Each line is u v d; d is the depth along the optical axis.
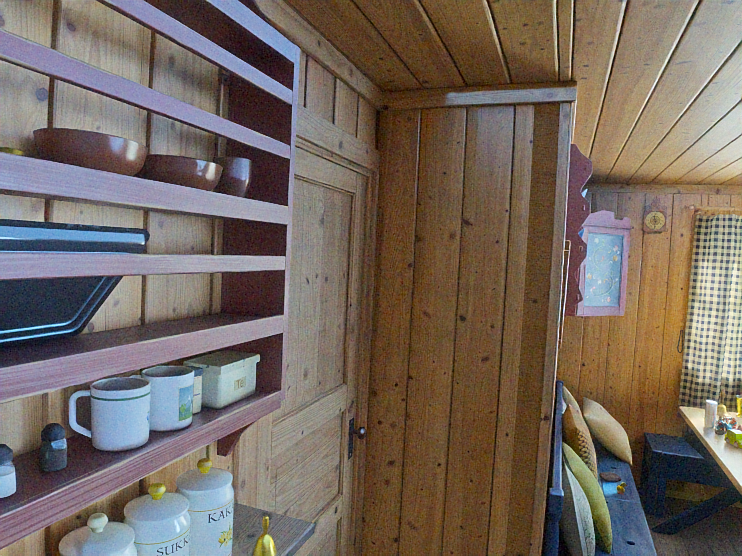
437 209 1.788
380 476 1.892
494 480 1.752
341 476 1.788
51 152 0.601
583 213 2.166
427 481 1.830
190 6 0.769
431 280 1.803
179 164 0.766
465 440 1.778
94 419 0.693
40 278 0.526
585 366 3.759
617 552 2.071
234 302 1.048
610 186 3.644
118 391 0.687
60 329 0.671
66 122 0.702
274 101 1.002
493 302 1.731
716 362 3.322
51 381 0.542
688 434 3.005
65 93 0.697
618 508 2.457
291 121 0.990
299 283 1.424
